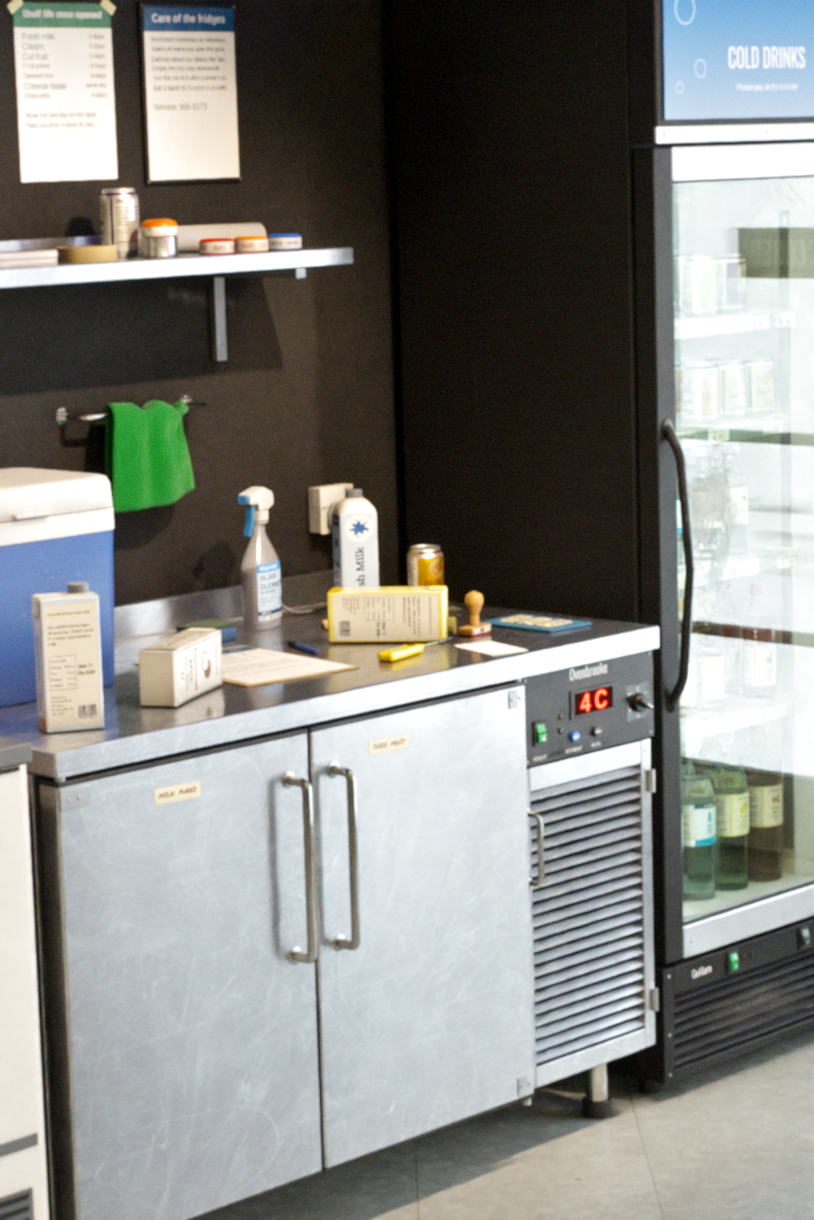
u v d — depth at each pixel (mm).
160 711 4573
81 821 4333
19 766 4246
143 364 5272
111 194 5037
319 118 5525
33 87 5043
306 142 5507
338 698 4689
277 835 4619
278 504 5537
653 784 5294
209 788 4508
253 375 5463
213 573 5436
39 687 4435
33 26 5031
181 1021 4509
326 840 4697
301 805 4651
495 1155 5217
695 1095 5511
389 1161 5202
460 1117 4981
